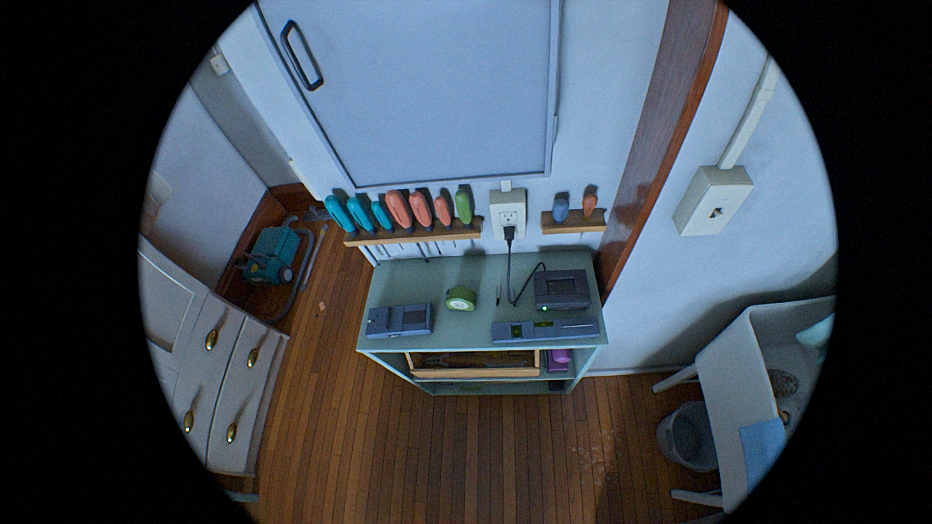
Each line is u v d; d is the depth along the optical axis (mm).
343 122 367
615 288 716
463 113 360
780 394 830
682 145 376
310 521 1224
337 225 2235
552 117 356
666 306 807
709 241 553
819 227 501
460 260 791
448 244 758
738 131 343
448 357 1018
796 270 643
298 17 260
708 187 387
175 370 1003
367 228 638
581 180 577
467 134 385
